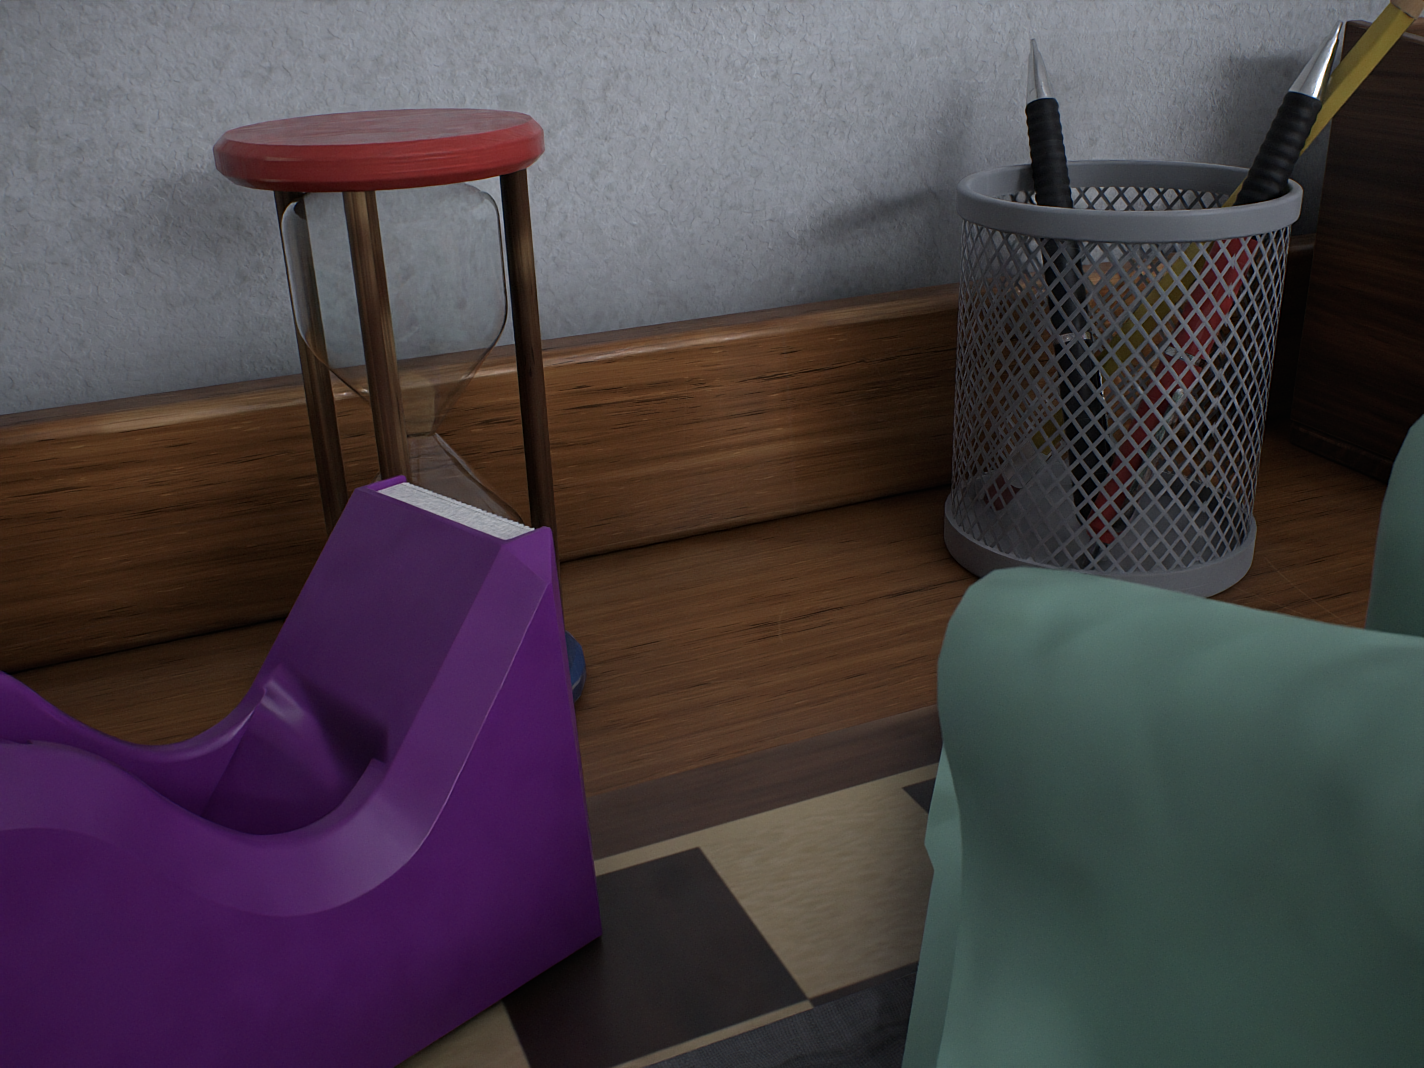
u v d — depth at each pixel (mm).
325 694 215
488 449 352
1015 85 400
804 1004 215
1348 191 404
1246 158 445
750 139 373
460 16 331
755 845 254
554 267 363
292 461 332
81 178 310
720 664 319
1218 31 423
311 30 319
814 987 219
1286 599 341
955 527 364
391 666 208
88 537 319
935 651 322
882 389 395
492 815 205
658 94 358
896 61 382
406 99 333
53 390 323
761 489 390
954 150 400
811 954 226
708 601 350
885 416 399
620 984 221
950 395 405
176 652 333
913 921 233
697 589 357
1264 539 376
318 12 318
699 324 372
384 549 221
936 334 396
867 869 246
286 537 338
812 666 317
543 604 204
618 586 360
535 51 341
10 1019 159
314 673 218
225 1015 180
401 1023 201
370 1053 198
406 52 329
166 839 172
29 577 317
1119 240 303
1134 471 325
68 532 317
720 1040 207
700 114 364
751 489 389
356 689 211
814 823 260
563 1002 217
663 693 307
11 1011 159
